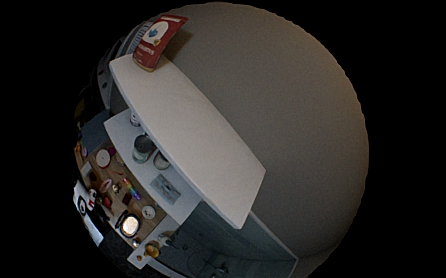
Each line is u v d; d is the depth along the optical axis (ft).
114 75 0.660
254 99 1.005
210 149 0.967
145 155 1.441
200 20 0.701
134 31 0.899
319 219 1.236
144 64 0.803
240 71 0.921
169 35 0.607
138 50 0.690
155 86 0.878
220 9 0.525
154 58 0.773
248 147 1.276
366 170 0.485
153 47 0.667
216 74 1.030
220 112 1.230
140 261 1.862
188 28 0.805
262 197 1.552
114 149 2.564
